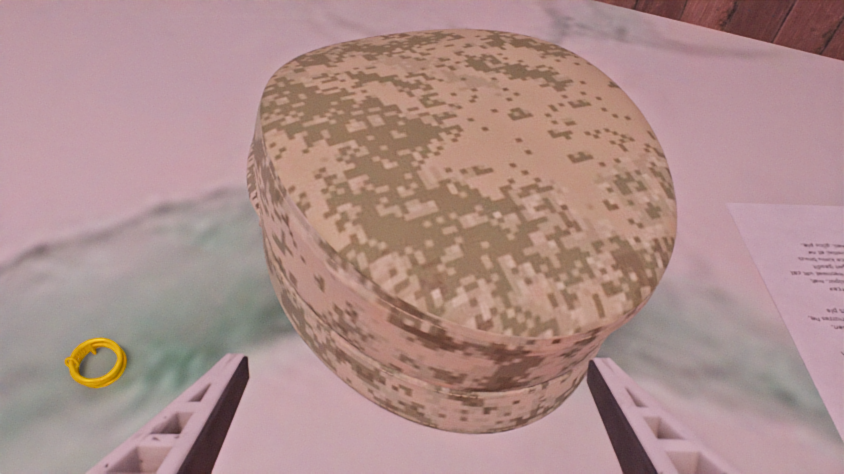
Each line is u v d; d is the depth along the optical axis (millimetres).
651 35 520
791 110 467
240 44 460
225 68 439
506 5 531
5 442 259
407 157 238
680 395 301
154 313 305
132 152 376
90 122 390
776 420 297
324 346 274
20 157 366
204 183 365
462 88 275
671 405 297
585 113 268
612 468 274
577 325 209
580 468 273
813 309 342
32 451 257
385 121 252
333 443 271
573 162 245
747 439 289
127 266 322
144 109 403
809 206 397
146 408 274
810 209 396
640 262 223
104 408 272
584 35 511
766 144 437
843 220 392
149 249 330
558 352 221
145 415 272
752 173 415
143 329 299
